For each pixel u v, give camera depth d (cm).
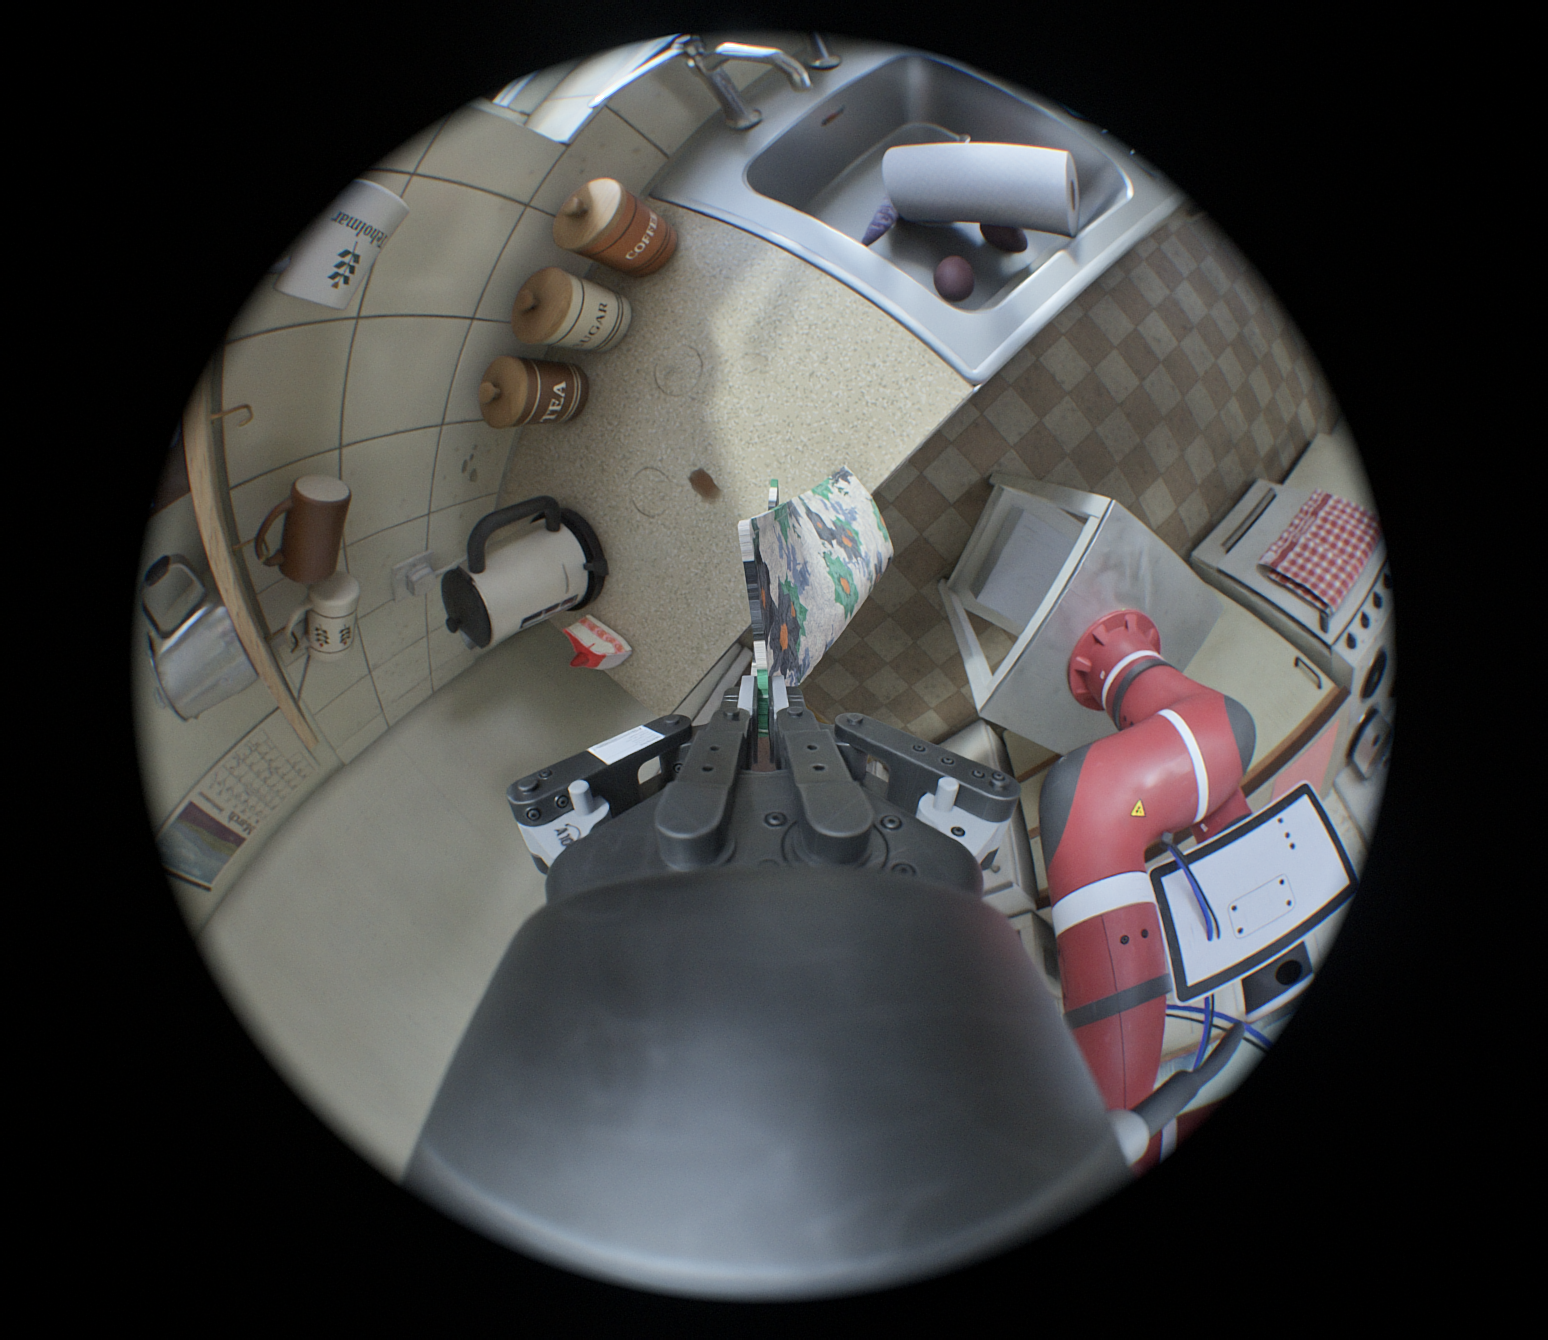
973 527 111.6
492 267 19.1
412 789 57.8
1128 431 71.9
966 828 7.2
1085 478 87.6
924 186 17.3
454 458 38.5
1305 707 25.1
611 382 39.2
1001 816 7.1
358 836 43.3
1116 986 13.2
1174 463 68.0
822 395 34.7
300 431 13.2
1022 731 62.5
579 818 7.7
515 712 86.4
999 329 24.4
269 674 14.9
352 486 24.6
